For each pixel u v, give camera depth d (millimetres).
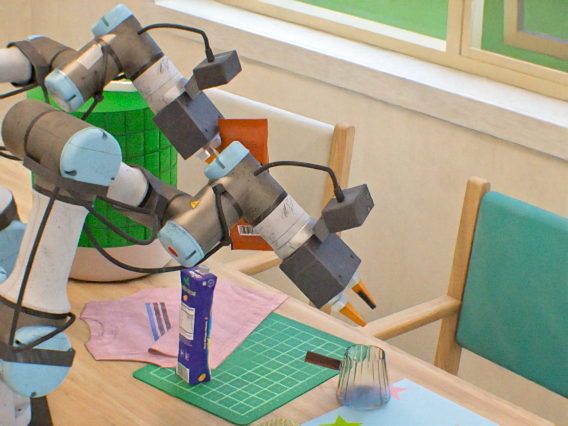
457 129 2899
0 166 2794
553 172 2730
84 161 1578
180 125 1952
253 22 3394
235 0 3542
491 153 2842
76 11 3890
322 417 1875
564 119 2702
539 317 2309
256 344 2072
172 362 2006
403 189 3061
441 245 3011
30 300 1605
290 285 3438
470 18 2968
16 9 4038
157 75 1950
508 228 2353
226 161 1756
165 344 2044
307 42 3220
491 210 2382
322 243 1783
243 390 1937
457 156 2916
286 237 1767
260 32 3300
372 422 1865
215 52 3455
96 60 1922
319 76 3159
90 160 1583
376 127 3082
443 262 3018
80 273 2259
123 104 2169
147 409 1885
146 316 2153
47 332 1608
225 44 3389
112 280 2268
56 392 1922
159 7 3560
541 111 2749
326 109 3193
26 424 1781
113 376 1971
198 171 2977
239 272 2326
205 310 1908
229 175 1758
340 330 2128
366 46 3198
